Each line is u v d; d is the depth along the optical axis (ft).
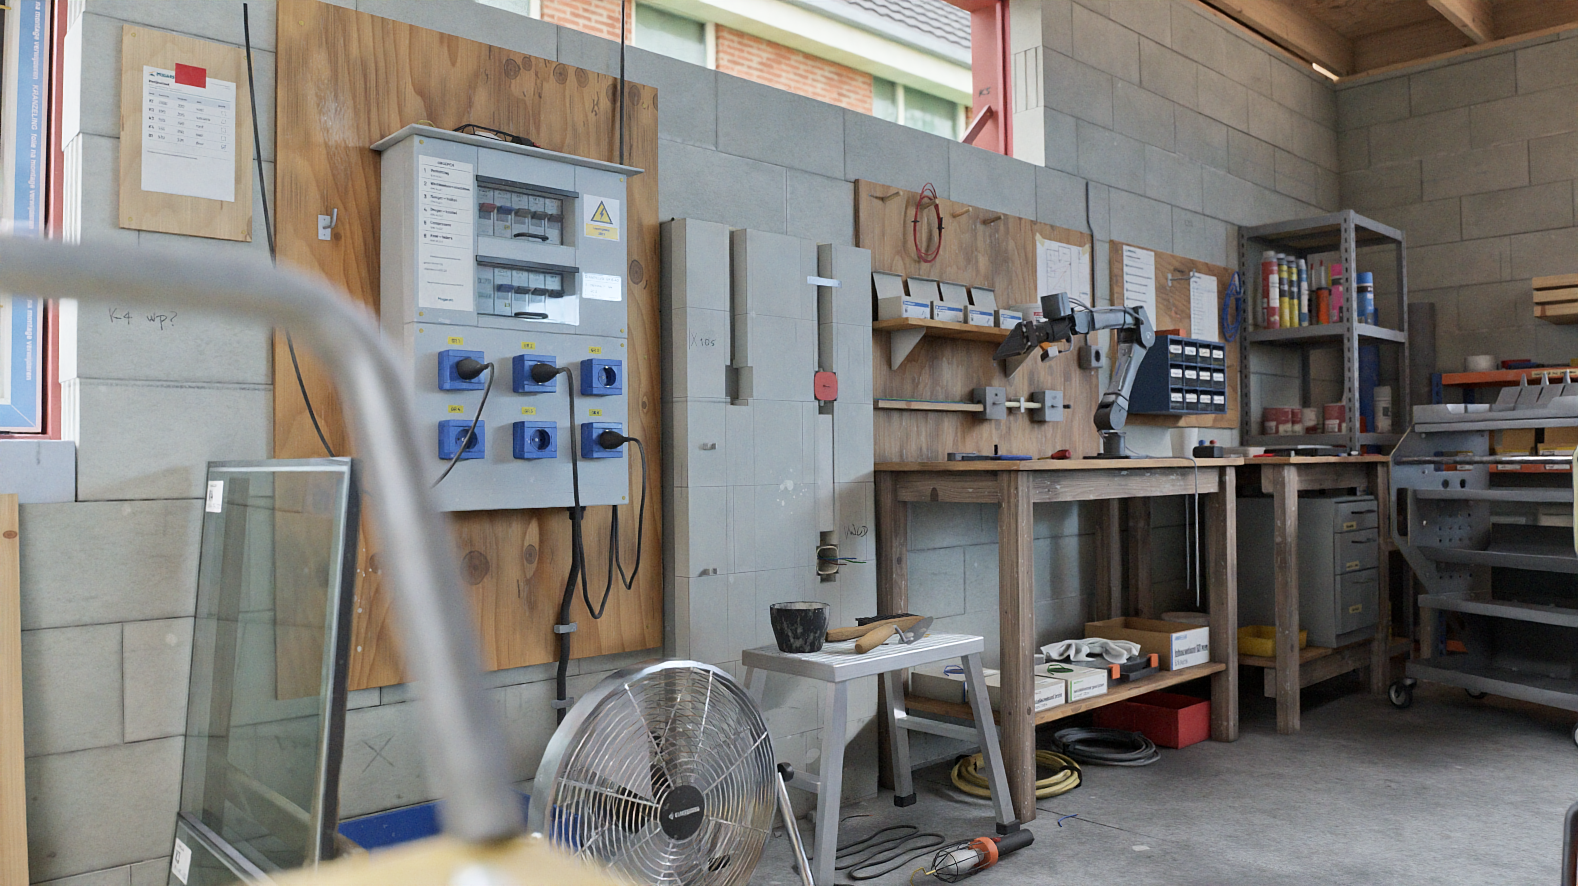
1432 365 15.929
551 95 7.759
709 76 8.799
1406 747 10.676
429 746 1.207
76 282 1.210
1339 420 14.203
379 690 6.908
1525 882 7.190
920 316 9.819
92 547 5.855
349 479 4.632
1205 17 14.491
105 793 5.862
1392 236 14.860
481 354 6.667
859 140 9.951
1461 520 12.473
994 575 11.146
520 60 7.598
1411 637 15.024
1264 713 12.259
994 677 9.481
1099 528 12.104
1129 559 12.601
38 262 1.183
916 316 9.780
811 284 9.055
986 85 12.409
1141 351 10.409
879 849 8.146
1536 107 15.357
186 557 6.172
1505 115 15.647
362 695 6.834
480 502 6.805
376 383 1.364
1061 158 12.115
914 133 10.463
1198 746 10.909
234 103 6.341
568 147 7.846
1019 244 11.453
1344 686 13.603
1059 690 9.252
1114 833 8.404
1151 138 13.447
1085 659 10.335
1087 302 12.286
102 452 5.899
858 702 9.325
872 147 10.065
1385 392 14.992
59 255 1.196
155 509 6.070
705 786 6.339
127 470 5.980
